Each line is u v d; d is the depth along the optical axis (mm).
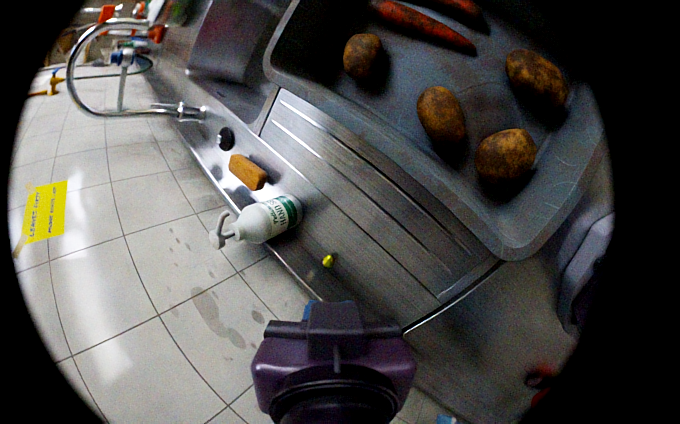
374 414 53
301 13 211
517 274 198
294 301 328
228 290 285
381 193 311
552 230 104
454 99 186
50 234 141
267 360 88
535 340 167
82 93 394
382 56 247
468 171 224
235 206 414
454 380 274
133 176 333
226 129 473
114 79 593
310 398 66
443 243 269
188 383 152
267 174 421
